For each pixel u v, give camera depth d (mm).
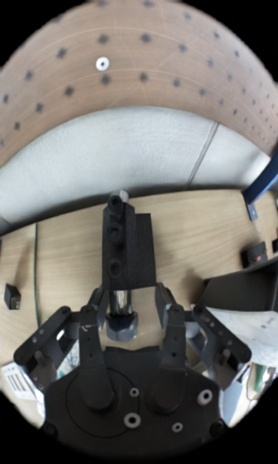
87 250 147
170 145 130
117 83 50
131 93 58
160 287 108
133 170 158
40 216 182
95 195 183
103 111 84
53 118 54
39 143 82
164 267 144
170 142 126
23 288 121
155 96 61
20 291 119
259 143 77
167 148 134
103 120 92
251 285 52
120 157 135
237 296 60
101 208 165
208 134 118
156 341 116
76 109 57
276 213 195
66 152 107
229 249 152
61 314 64
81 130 93
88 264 142
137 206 167
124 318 91
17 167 86
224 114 65
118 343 114
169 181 190
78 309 124
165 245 152
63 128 83
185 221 163
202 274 141
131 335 90
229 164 160
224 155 142
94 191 175
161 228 159
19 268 130
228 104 54
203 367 85
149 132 112
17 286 120
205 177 191
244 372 57
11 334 87
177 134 117
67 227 155
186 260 147
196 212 168
